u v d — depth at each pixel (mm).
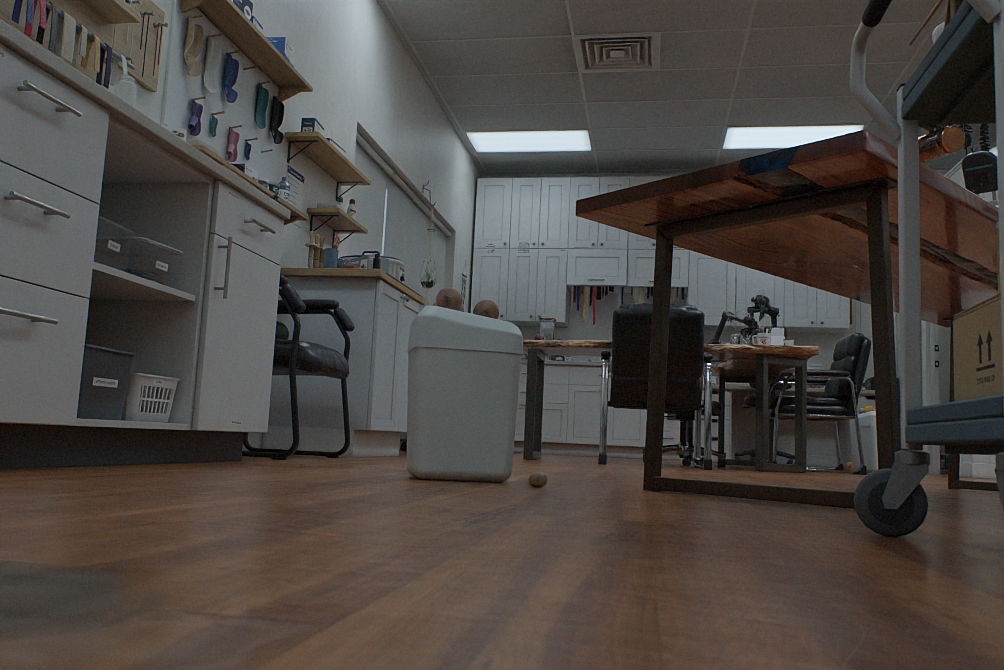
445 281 8163
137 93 3131
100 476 1763
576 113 7559
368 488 1788
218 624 494
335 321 3887
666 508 1616
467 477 2253
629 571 780
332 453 3805
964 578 840
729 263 8422
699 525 1287
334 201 5083
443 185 7693
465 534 1017
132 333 2560
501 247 8853
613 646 486
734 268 8407
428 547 882
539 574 737
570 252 8715
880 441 1790
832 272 2807
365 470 2656
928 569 896
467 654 452
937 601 695
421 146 6939
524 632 511
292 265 4513
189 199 2586
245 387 2795
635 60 6475
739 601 651
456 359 2266
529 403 5388
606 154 8590
